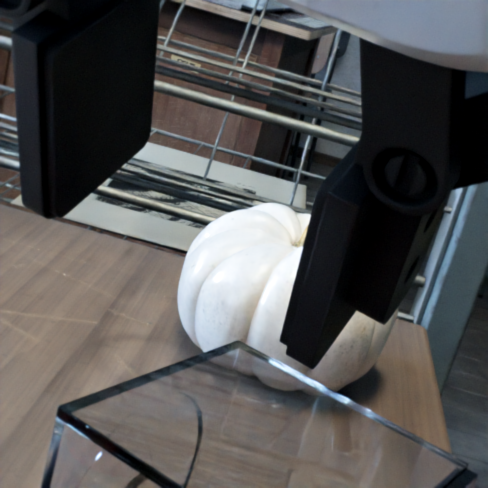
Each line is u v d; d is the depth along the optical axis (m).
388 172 0.126
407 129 0.119
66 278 0.491
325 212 0.132
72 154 0.165
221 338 0.412
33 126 0.156
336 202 0.130
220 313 0.410
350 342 0.410
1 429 0.344
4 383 0.375
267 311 0.402
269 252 0.417
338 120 0.650
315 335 0.149
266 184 1.146
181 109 2.480
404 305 3.419
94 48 0.155
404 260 0.141
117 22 0.158
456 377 2.907
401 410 0.447
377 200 0.137
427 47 0.094
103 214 0.876
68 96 0.155
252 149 2.453
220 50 2.417
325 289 0.142
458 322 0.643
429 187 0.126
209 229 0.451
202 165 1.152
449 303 0.640
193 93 0.644
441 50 0.094
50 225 0.560
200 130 2.483
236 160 2.470
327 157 5.338
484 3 0.089
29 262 0.498
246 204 0.672
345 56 5.180
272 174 3.019
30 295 0.459
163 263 0.549
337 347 0.408
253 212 0.450
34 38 0.145
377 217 0.139
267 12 2.482
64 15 0.149
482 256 0.628
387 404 0.449
